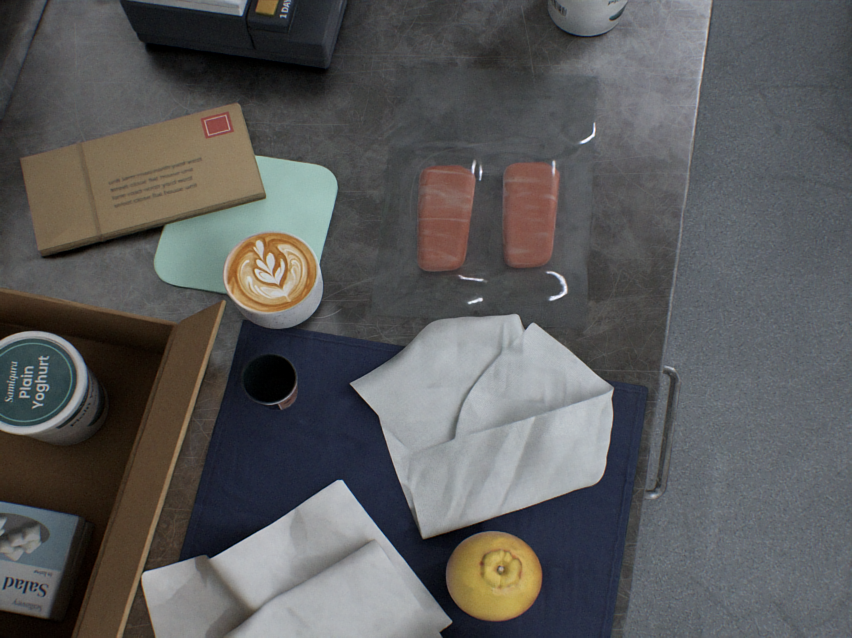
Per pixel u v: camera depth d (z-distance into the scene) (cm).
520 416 101.1
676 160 110.4
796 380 195.5
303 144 111.2
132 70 114.1
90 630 80.7
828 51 216.9
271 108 112.5
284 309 98.1
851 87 214.3
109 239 108.0
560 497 99.7
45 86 113.6
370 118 112.1
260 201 108.7
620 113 112.1
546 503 99.5
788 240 204.1
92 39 115.3
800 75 215.2
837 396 194.6
